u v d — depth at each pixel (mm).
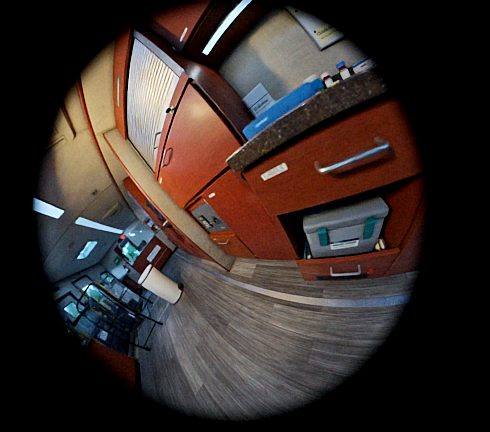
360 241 234
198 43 188
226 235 874
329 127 108
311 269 401
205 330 711
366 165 100
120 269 2755
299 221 557
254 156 195
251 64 333
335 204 295
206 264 1597
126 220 2875
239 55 308
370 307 179
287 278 694
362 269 234
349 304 280
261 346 413
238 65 356
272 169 212
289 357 278
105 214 1442
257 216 542
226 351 476
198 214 920
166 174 671
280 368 248
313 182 183
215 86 316
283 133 143
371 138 72
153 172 784
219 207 641
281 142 154
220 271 1274
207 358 467
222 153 389
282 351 326
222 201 589
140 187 718
